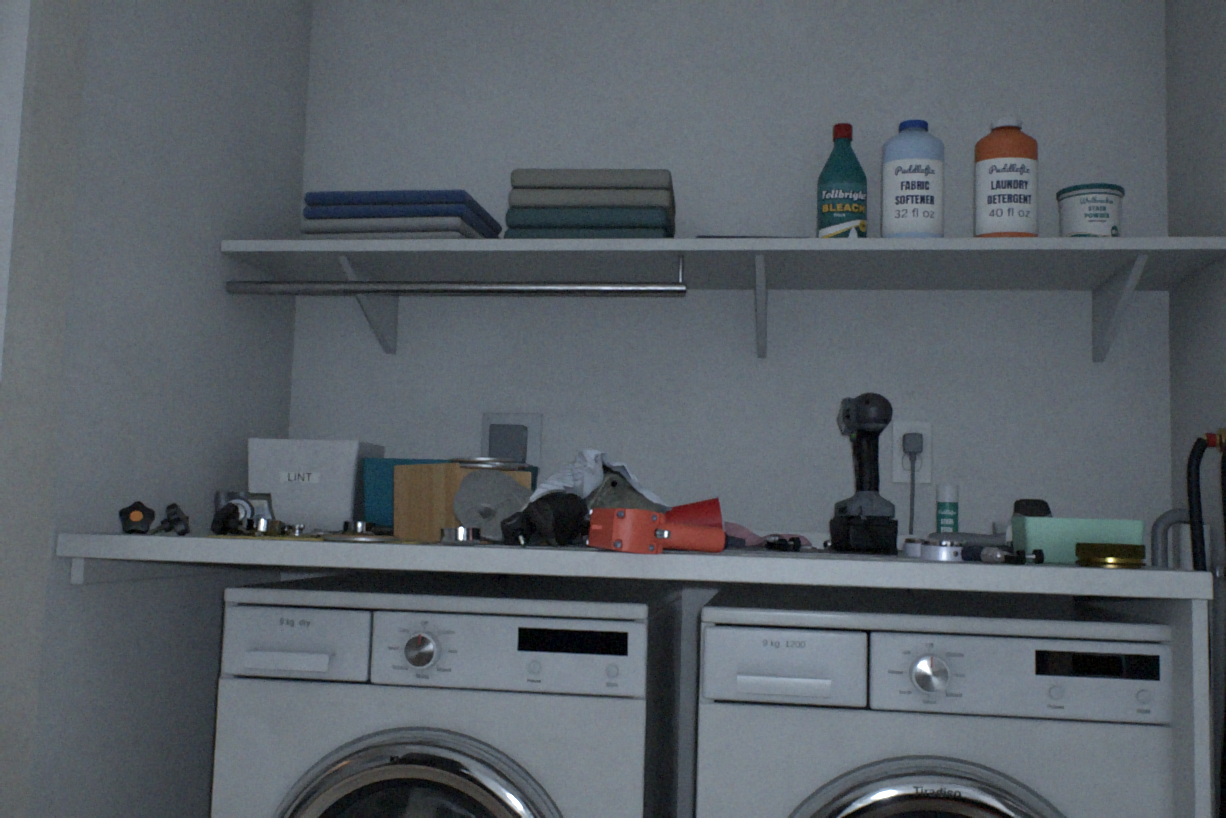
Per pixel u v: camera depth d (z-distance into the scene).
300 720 1.685
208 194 2.069
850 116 2.320
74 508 1.695
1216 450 1.946
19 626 1.498
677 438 2.306
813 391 2.279
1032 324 2.234
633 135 2.377
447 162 2.426
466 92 2.435
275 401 2.352
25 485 1.505
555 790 1.626
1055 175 2.255
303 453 2.079
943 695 1.564
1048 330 2.229
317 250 2.085
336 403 2.409
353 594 1.691
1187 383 2.093
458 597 1.670
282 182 2.368
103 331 1.759
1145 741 1.528
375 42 2.474
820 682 1.562
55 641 1.655
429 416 2.380
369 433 2.394
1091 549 1.494
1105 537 1.578
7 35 1.499
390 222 2.112
